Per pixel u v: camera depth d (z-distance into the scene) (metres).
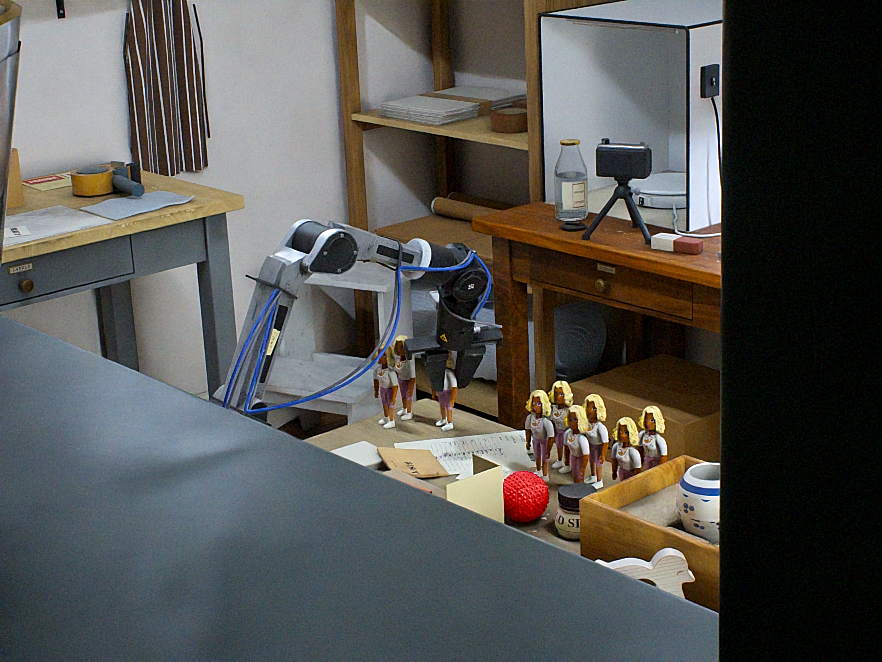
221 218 3.880
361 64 4.797
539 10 4.061
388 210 4.975
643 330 4.564
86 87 4.225
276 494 0.205
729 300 0.110
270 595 0.179
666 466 2.160
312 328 4.746
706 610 0.172
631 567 1.911
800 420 0.108
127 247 3.738
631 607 0.173
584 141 4.124
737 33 0.104
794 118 0.102
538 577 0.180
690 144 3.688
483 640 0.167
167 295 4.513
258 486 0.208
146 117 4.312
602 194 4.128
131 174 3.982
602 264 3.727
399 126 4.554
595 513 2.054
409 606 0.175
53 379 0.251
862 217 0.100
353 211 4.803
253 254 4.677
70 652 0.169
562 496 2.177
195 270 4.558
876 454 0.104
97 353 4.403
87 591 0.182
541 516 2.264
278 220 4.711
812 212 0.103
